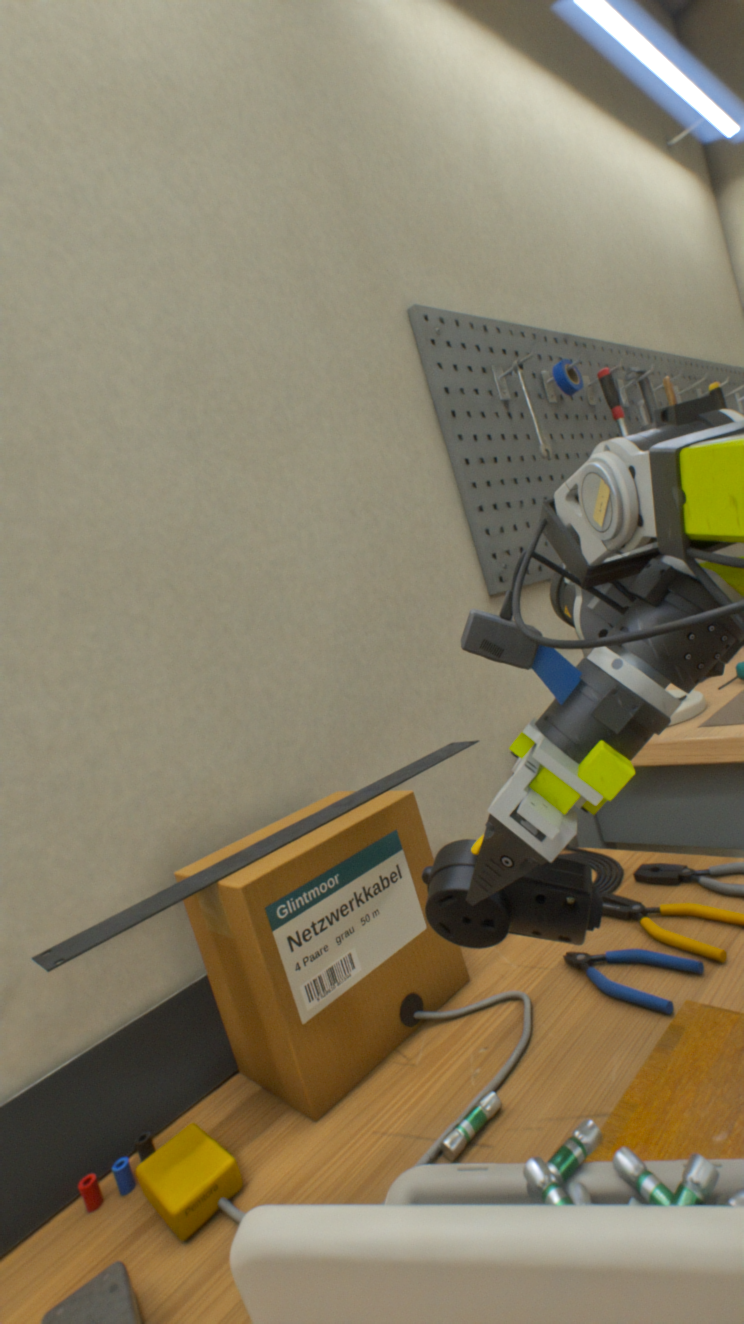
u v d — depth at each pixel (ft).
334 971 1.750
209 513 2.320
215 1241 1.391
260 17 2.844
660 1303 0.654
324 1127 1.625
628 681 1.177
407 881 1.967
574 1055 1.625
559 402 3.964
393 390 3.065
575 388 3.753
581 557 1.232
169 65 2.487
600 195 4.951
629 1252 0.656
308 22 3.046
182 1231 1.398
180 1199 1.420
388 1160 1.469
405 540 2.968
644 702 1.168
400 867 1.957
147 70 2.418
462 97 3.849
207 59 2.614
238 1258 0.794
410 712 2.830
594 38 5.303
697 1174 1.031
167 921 2.010
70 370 2.061
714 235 6.662
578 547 1.244
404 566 2.939
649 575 1.185
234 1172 1.489
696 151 6.660
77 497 2.019
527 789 1.094
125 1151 1.716
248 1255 0.787
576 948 2.085
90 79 2.257
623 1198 1.128
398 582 2.899
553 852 1.062
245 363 2.520
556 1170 1.148
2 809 1.761
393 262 3.205
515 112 4.253
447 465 3.248
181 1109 1.824
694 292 6.020
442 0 3.853
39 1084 1.700
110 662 2.013
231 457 2.416
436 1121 1.541
